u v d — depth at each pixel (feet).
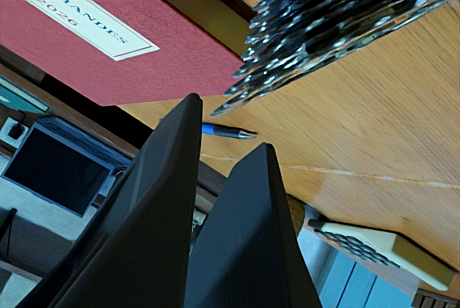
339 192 2.021
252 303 0.400
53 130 6.974
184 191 0.367
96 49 1.465
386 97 1.208
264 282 0.400
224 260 0.444
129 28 1.233
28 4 1.383
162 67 1.369
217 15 1.119
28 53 1.799
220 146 2.168
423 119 1.225
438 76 1.043
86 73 1.713
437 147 1.322
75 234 8.390
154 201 0.343
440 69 1.019
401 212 1.911
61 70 1.810
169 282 0.316
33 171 7.016
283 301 0.378
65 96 7.917
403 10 0.589
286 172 2.090
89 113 8.118
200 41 1.133
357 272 8.335
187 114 0.419
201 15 1.102
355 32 0.581
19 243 7.965
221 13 1.124
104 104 1.969
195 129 0.413
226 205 0.474
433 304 2.905
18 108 6.516
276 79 0.623
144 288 0.302
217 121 1.895
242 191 0.466
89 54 1.530
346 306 8.264
